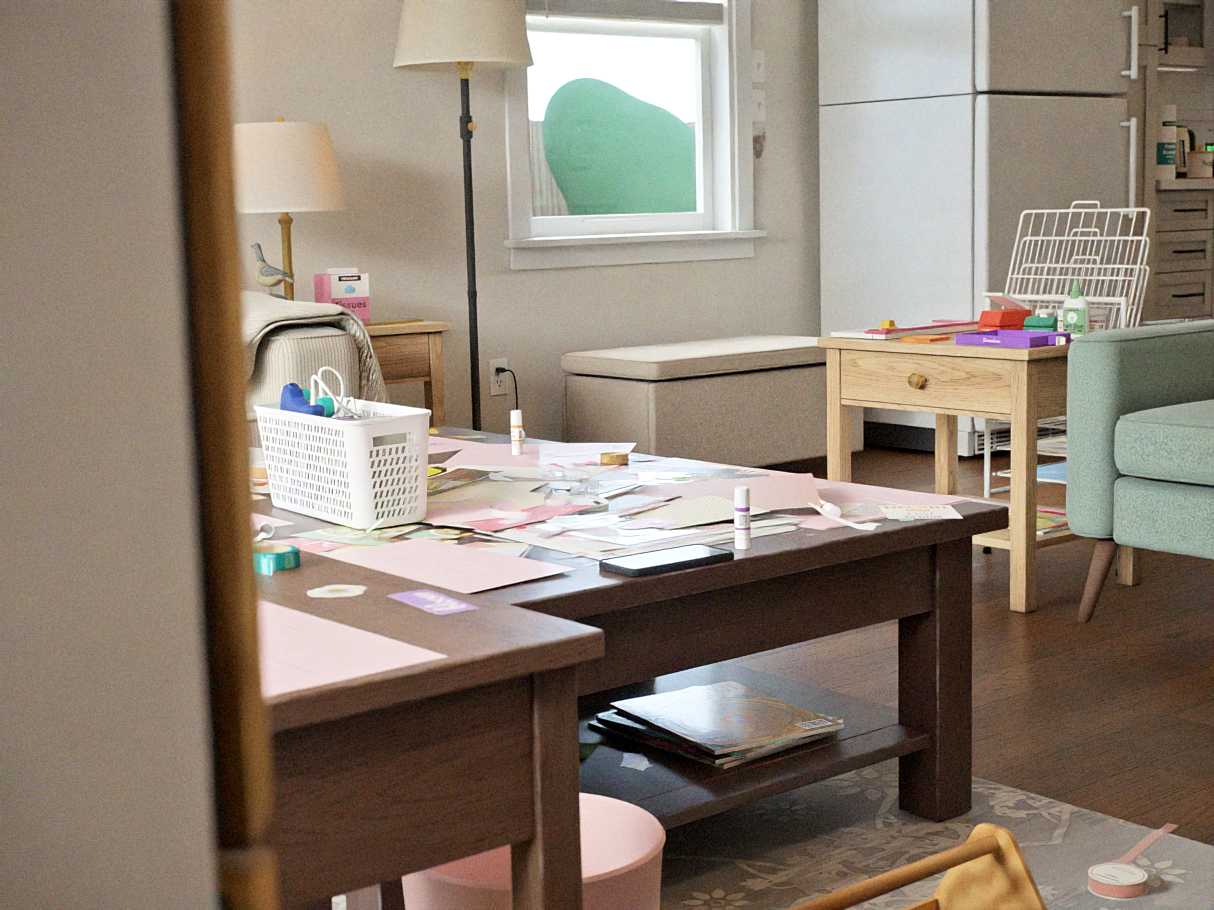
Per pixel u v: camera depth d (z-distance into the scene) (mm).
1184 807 2566
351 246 5225
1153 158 6613
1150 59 6546
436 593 1456
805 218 6384
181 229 379
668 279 6005
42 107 292
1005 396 3746
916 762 2516
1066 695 3152
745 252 6196
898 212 6045
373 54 5212
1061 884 2272
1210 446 3366
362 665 1231
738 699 2594
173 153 374
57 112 298
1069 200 6017
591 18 5727
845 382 4098
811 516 2424
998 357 3726
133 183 334
